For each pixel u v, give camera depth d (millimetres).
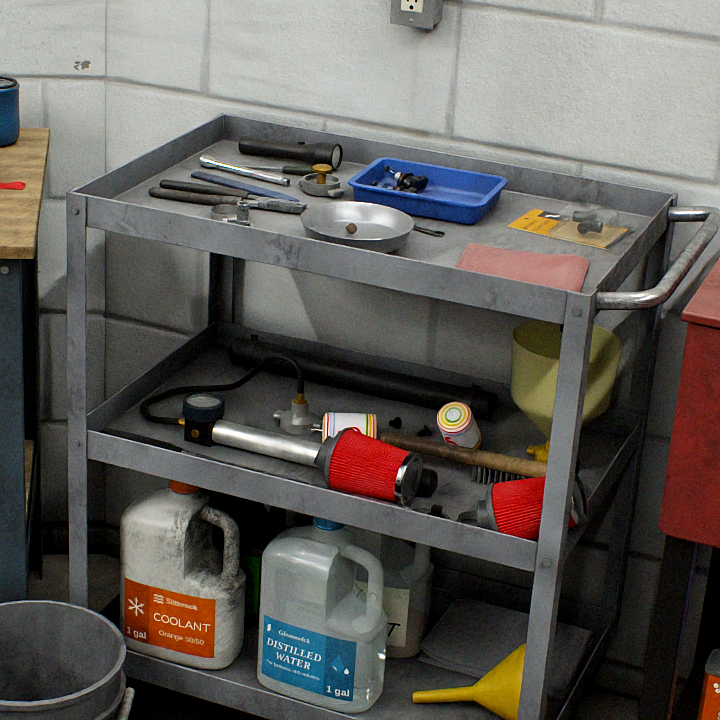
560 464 2167
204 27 2685
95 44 2762
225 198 2408
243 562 2671
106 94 2794
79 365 2401
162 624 2583
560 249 2339
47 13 2733
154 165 2515
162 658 2607
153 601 2573
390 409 2658
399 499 2336
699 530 2058
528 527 2238
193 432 2495
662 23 2409
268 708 2491
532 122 2533
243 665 2613
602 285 2131
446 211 2403
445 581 2841
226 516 2533
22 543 2483
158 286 2886
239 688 2499
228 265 2791
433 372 2712
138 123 2790
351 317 2765
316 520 2455
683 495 2050
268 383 2719
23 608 2505
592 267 2283
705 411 2002
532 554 2232
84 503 2484
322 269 2203
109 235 2888
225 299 2816
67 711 2308
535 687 2298
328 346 2769
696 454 2025
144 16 2717
